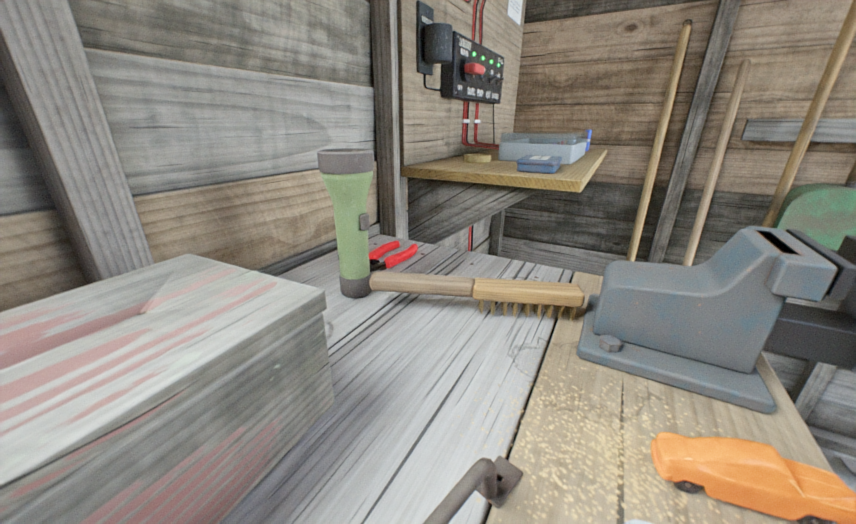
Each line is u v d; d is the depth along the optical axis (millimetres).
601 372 302
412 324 373
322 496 201
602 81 1192
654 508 195
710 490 195
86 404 136
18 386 145
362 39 617
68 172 285
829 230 943
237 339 177
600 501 199
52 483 117
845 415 1167
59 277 328
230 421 181
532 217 1470
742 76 997
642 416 256
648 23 1083
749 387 266
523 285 373
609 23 1129
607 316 318
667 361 295
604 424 250
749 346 271
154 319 194
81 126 287
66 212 303
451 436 240
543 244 1484
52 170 285
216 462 178
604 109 1214
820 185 947
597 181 1307
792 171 949
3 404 136
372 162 375
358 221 391
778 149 1037
